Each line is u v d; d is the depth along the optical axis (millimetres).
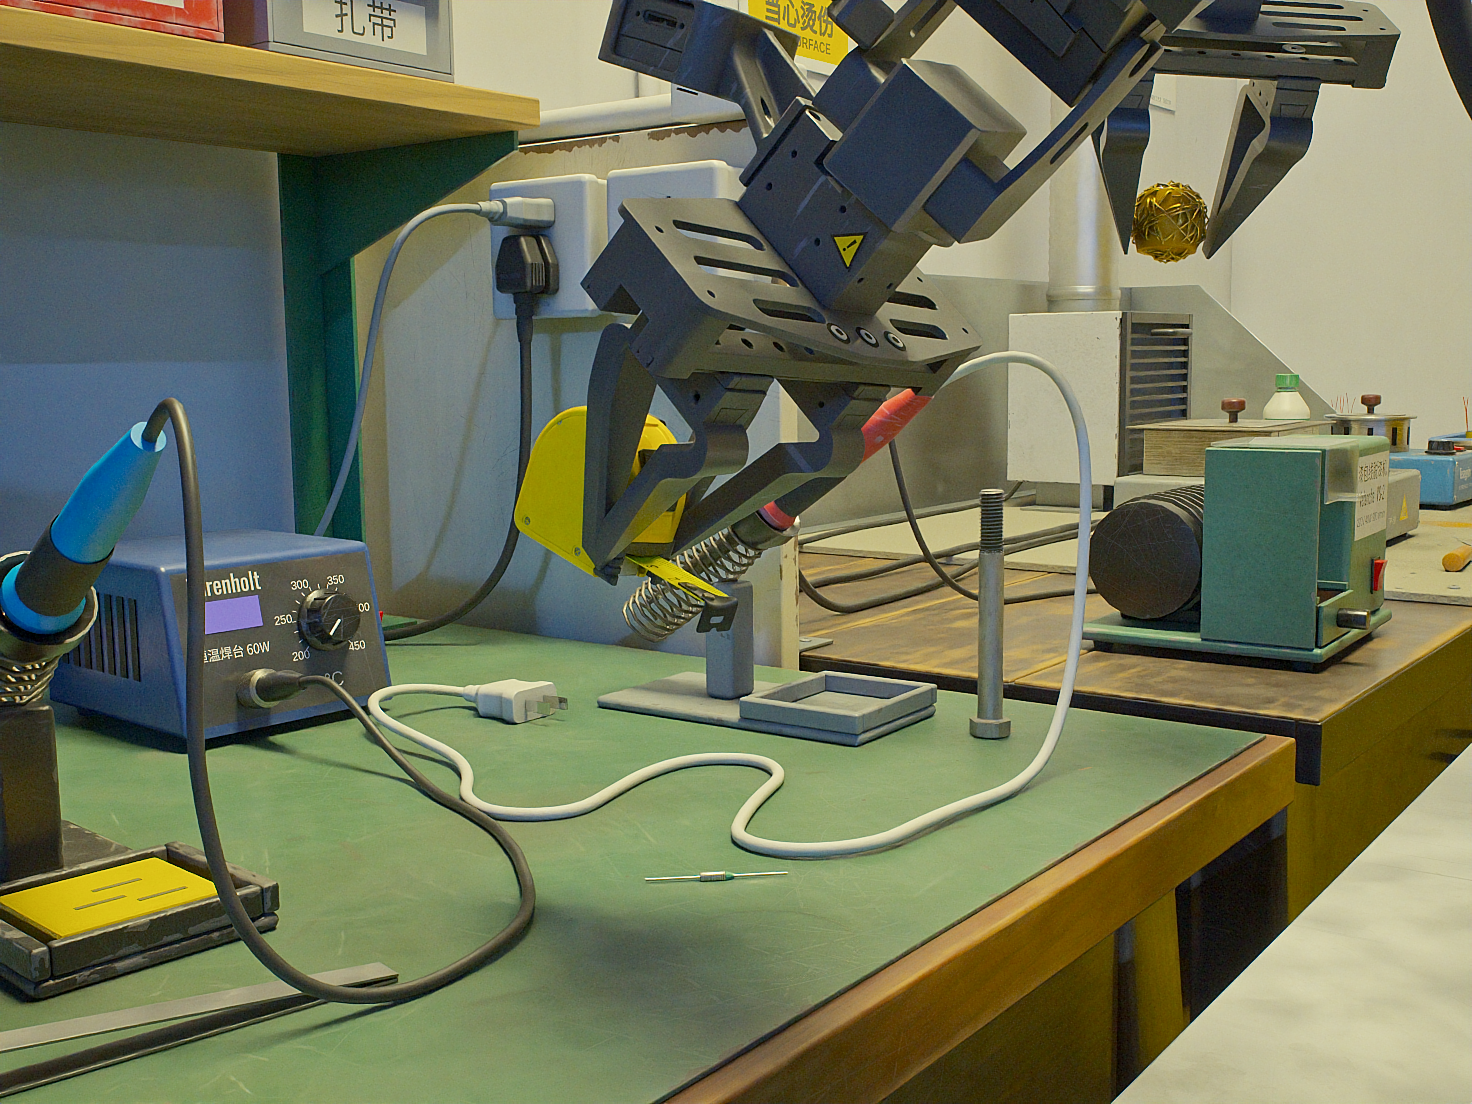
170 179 1037
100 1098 392
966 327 509
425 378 1105
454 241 1072
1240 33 657
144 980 466
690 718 785
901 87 398
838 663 946
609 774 689
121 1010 422
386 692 785
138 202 1019
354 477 1101
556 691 861
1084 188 1721
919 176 401
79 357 994
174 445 1052
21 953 452
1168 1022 722
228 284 1077
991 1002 507
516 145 971
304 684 725
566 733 765
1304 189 2534
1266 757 715
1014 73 1964
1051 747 673
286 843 596
